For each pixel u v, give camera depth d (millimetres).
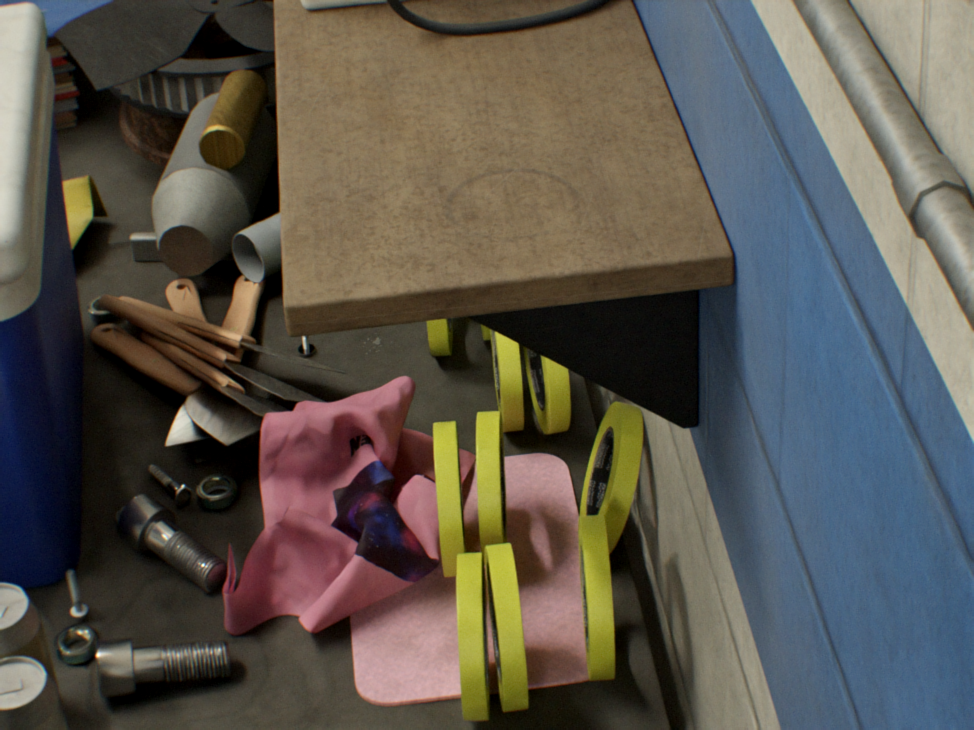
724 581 1308
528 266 1145
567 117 1288
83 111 2400
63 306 1782
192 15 2240
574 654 1577
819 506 990
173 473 1803
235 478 1792
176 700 1563
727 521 1273
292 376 1916
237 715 1547
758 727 1230
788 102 961
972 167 678
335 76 1356
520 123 1285
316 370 1922
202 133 2026
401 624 1617
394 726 1528
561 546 1685
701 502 1373
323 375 1915
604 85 1322
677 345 1306
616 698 1539
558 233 1173
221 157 2037
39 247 1571
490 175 1233
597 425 1995
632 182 1216
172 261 2018
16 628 1465
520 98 1313
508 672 1457
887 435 839
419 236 1179
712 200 1196
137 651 1557
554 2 1432
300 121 1306
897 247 790
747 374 1151
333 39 1404
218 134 2022
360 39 1401
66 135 2352
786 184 988
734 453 1222
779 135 991
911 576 820
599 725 1517
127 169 2272
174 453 1828
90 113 2394
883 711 892
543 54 1364
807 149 932
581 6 1406
